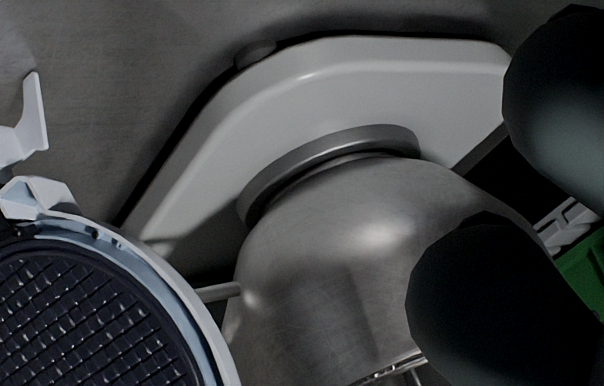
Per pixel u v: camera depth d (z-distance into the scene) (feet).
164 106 2.330
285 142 2.405
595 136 0.480
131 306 1.927
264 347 2.235
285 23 2.216
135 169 2.525
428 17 2.392
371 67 2.258
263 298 2.259
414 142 2.571
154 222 2.535
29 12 1.900
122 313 1.939
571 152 0.488
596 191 0.494
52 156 2.346
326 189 2.348
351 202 2.291
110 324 1.950
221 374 1.841
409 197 2.278
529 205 4.988
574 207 3.107
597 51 0.481
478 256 0.527
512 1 2.458
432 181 2.349
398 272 2.155
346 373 2.109
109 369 1.970
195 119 2.343
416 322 0.541
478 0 2.402
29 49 1.992
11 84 2.066
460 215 2.248
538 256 0.534
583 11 0.505
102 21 1.997
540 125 0.492
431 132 2.625
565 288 0.527
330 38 2.245
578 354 0.512
